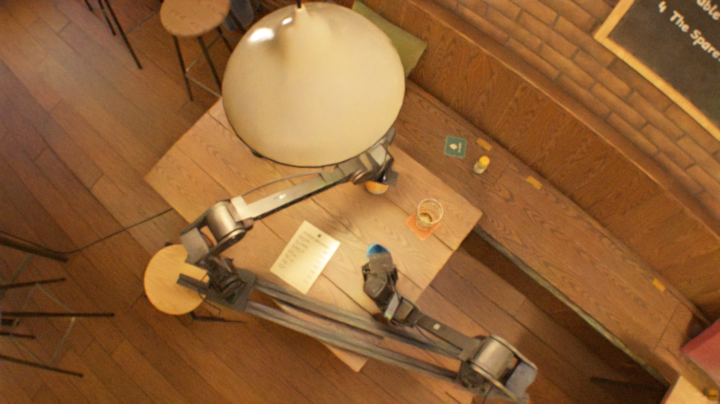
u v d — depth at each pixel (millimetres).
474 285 2239
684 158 1329
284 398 2094
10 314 1540
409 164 1613
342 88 632
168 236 2306
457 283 2242
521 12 1382
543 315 2195
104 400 2073
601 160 1590
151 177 1602
